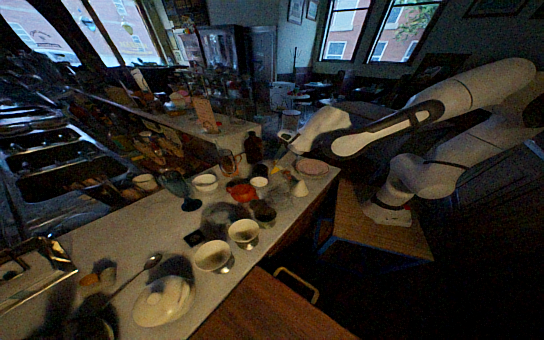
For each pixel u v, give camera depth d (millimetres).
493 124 408
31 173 858
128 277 391
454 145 466
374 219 749
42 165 1114
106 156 1039
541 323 644
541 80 313
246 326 328
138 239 471
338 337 320
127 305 347
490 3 3029
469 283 976
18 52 3515
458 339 848
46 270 373
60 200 713
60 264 403
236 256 441
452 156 466
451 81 339
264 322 334
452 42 3558
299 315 345
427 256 622
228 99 2284
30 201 729
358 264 1196
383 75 4549
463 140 451
